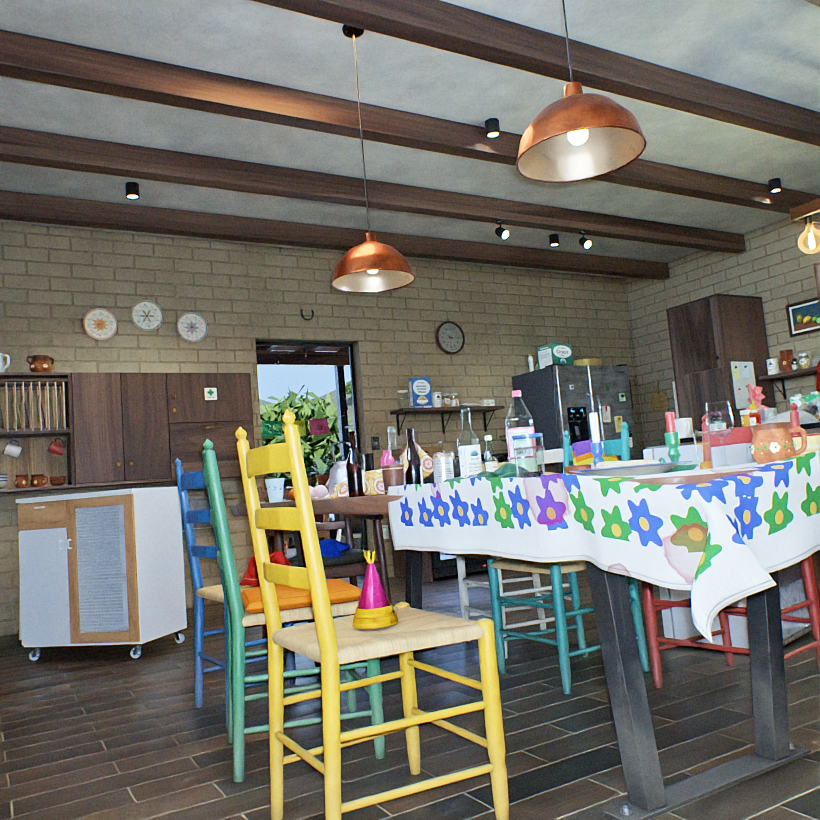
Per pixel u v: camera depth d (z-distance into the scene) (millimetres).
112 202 5232
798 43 3935
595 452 2165
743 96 4365
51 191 4978
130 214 5280
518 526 1710
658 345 8137
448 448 7054
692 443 4124
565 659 2695
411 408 6631
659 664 2679
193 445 5593
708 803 1741
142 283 5858
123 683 3430
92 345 5618
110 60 3503
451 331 7222
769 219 6826
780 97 4513
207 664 3682
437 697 2785
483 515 1840
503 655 3054
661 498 1334
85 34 3373
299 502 1601
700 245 6902
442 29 3320
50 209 5024
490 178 5367
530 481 1637
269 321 6338
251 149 4617
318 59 3718
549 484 1591
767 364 6843
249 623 2170
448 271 7318
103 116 4087
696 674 2805
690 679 2747
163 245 5981
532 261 7063
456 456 7059
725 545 1238
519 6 3431
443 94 4153
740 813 1679
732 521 1272
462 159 5012
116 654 4130
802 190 6143
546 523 1617
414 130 4311
